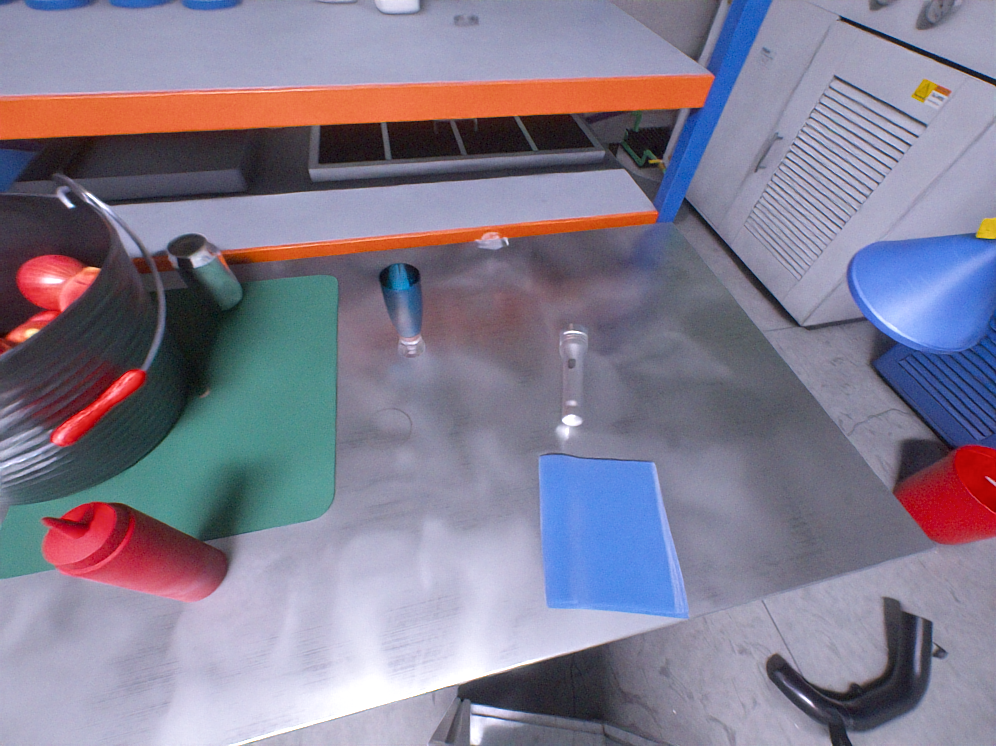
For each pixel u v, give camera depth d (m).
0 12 0.720
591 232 0.868
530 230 0.870
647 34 0.824
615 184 0.971
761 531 0.508
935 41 1.243
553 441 0.569
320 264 0.766
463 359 0.648
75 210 0.483
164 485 0.503
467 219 0.858
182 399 0.557
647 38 0.808
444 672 0.409
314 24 0.763
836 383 1.740
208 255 0.608
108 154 0.937
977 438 1.457
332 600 0.442
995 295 0.310
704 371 0.656
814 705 1.019
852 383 1.744
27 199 0.480
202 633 0.419
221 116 0.591
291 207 0.854
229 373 0.606
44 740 0.367
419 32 0.764
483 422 0.581
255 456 0.531
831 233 1.617
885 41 1.348
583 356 0.625
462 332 0.682
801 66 1.647
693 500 0.528
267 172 0.931
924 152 1.292
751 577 0.476
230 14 0.775
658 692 1.085
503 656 0.419
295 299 0.704
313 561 0.464
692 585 0.468
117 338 0.426
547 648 0.425
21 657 0.401
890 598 1.248
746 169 1.976
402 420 0.577
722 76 0.702
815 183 1.648
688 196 2.400
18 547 0.455
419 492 0.517
